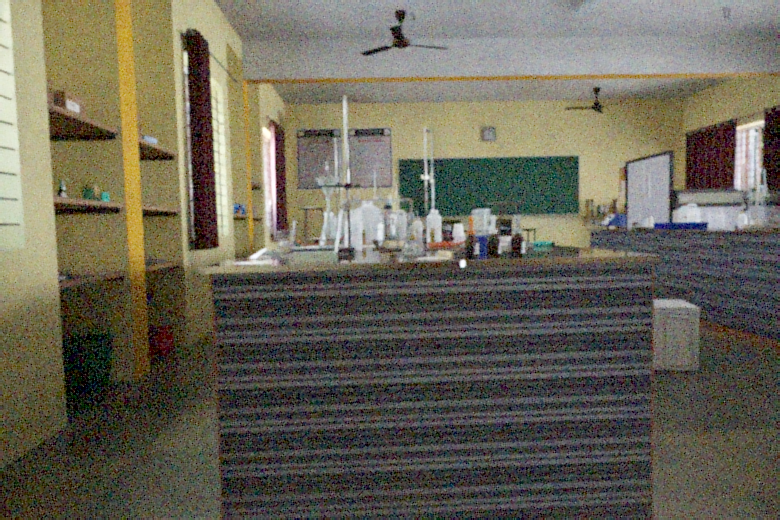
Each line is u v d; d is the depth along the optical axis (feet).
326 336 5.482
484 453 5.621
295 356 5.482
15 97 8.492
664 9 21.934
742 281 15.097
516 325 5.551
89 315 12.402
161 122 15.768
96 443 8.834
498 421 5.606
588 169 38.127
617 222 24.360
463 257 5.876
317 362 5.495
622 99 37.915
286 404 5.509
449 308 5.513
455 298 5.509
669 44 25.135
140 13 15.557
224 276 5.405
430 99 36.647
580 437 5.650
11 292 8.274
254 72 24.490
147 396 11.293
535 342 5.569
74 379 11.254
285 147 37.224
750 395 10.435
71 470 7.848
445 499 5.636
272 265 5.381
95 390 11.410
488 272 5.505
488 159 37.754
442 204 37.824
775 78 29.554
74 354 11.189
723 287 15.914
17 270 8.429
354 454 5.569
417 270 5.476
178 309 16.121
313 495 5.579
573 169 38.027
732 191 26.489
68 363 11.207
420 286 5.487
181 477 7.541
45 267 9.161
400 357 5.525
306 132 37.177
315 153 37.288
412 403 5.559
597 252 6.209
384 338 5.506
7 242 8.620
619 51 25.066
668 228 19.096
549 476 5.664
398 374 5.535
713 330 16.447
